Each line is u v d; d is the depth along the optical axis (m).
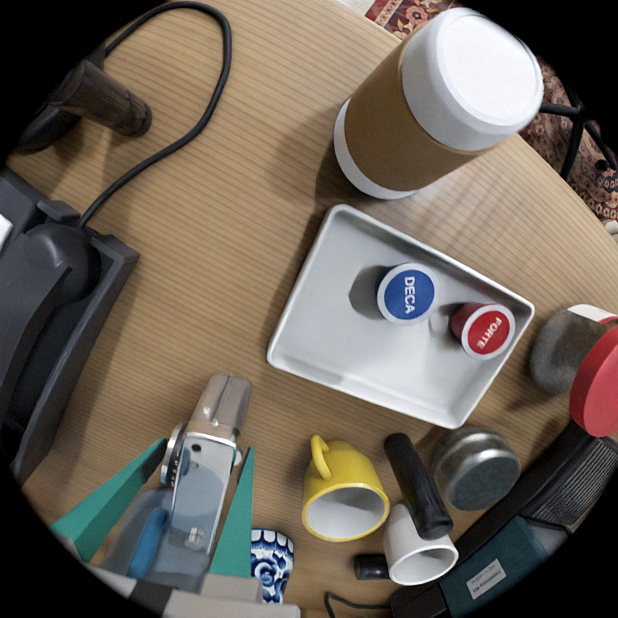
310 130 0.173
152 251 0.188
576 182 1.058
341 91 0.167
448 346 0.219
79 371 0.198
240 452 0.167
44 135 0.145
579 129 0.874
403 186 0.143
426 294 0.178
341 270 0.196
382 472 0.258
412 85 0.085
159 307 0.199
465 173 0.186
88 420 0.223
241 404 0.191
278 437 0.238
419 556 0.255
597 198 1.082
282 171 0.179
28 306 0.135
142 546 0.160
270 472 0.249
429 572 0.238
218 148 0.172
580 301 0.221
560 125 0.986
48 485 0.243
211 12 0.144
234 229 0.188
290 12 0.151
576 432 0.246
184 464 0.159
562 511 0.258
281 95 0.166
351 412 0.236
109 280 0.165
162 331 0.205
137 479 0.155
